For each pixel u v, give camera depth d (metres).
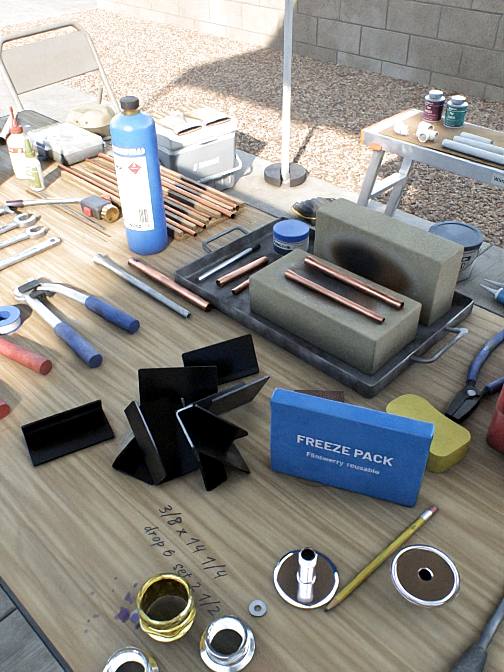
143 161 0.996
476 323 0.940
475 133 2.163
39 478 0.719
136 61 4.817
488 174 1.951
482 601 0.596
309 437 0.666
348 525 0.665
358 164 3.224
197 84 4.338
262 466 0.729
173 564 0.631
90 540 0.654
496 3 3.721
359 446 0.648
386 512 0.677
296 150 3.386
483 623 0.579
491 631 0.560
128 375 0.857
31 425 0.751
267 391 0.829
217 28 5.406
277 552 0.640
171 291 1.017
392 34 4.284
